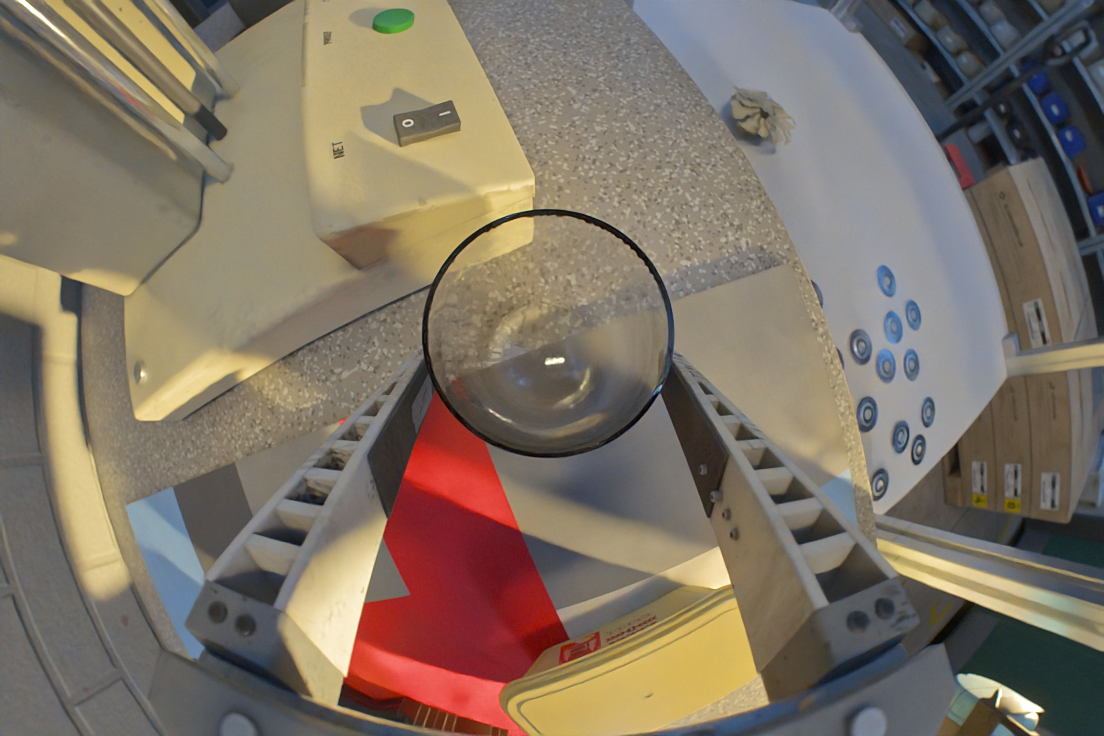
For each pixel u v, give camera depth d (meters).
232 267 0.173
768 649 0.058
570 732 0.157
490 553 0.222
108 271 0.128
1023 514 0.653
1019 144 1.043
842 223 0.451
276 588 0.062
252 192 0.177
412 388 0.125
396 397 0.114
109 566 0.170
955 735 0.069
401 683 0.208
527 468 0.227
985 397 0.446
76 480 0.167
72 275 0.100
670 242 0.246
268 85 0.185
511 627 0.217
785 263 0.249
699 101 0.259
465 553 0.221
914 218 0.465
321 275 0.175
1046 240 0.495
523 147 0.248
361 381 0.230
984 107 0.615
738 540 0.082
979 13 0.753
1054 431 0.525
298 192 0.178
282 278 0.174
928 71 1.423
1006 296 0.688
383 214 0.143
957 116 1.436
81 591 0.117
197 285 0.171
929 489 1.160
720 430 0.101
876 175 0.466
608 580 0.223
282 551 0.058
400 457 0.111
